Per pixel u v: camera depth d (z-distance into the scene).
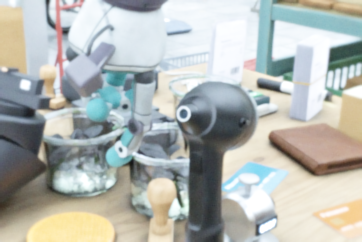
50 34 4.687
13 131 0.523
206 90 0.353
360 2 1.103
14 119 0.522
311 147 0.700
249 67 3.669
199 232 0.380
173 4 6.213
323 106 0.897
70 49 0.419
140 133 0.434
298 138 0.726
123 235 0.538
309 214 0.581
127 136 0.443
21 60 0.643
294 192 0.625
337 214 0.580
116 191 0.620
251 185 0.491
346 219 0.571
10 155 0.529
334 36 4.818
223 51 0.953
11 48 0.629
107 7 0.394
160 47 0.415
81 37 0.407
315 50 0.798
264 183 0.642
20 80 0.543
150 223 0.532
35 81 0.541
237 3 6.357
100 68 0.366
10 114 0.531
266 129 0.800
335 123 0.827
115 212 0.577
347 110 0.757
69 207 0.585
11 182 0.537
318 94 0.852
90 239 0.519
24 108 0.538
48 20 4.598
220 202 0.385
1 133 0.519
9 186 0.538
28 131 0.534
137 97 0.423
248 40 4.613
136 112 0.429
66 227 0.537
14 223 0.554
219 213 0.387
